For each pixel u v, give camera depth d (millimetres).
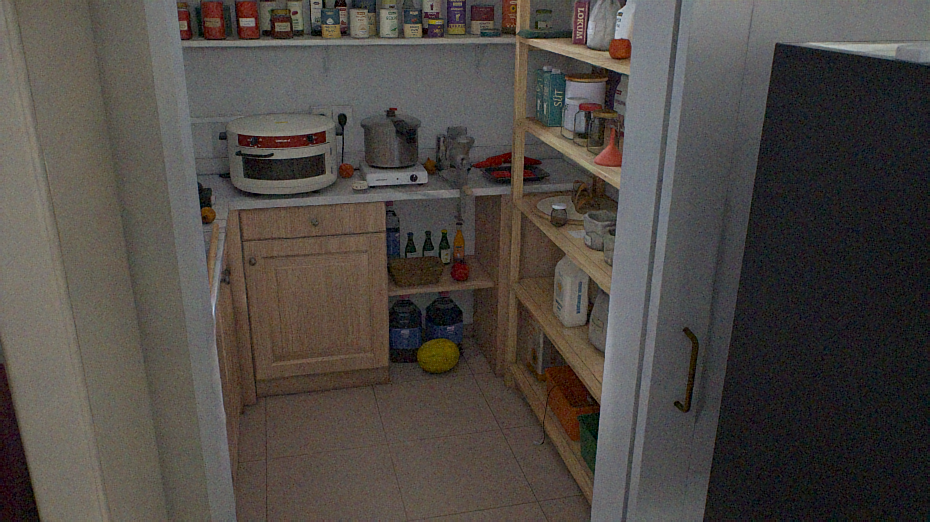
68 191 897
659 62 1350
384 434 3075
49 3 879
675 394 1505
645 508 1593
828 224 1013
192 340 1293
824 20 1299
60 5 925
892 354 928
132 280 1234
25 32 783
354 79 3307
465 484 2785
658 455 1550
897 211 902
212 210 2664
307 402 3292
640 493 1575
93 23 1092
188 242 1233
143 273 1234
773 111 1100
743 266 1200
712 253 1409
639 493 1574
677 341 1461
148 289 1245
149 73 1132
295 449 2973
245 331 3144
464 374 3531
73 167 928
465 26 3252
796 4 1277
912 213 882
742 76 1298
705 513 1370
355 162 3422
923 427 892
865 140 940
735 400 1252
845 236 985
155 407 1320
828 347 1033
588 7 2592
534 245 3315
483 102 3477
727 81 1294
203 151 3266
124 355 1130
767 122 1115
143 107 1147
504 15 3260
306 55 3227
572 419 2793
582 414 2729
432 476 2826
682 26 1267
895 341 921
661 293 1414
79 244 928
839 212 992
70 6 973
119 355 1097
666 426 1528
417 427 3124
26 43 784
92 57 1072
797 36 1298
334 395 3348
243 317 3120
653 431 1525
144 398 1255
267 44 2931
